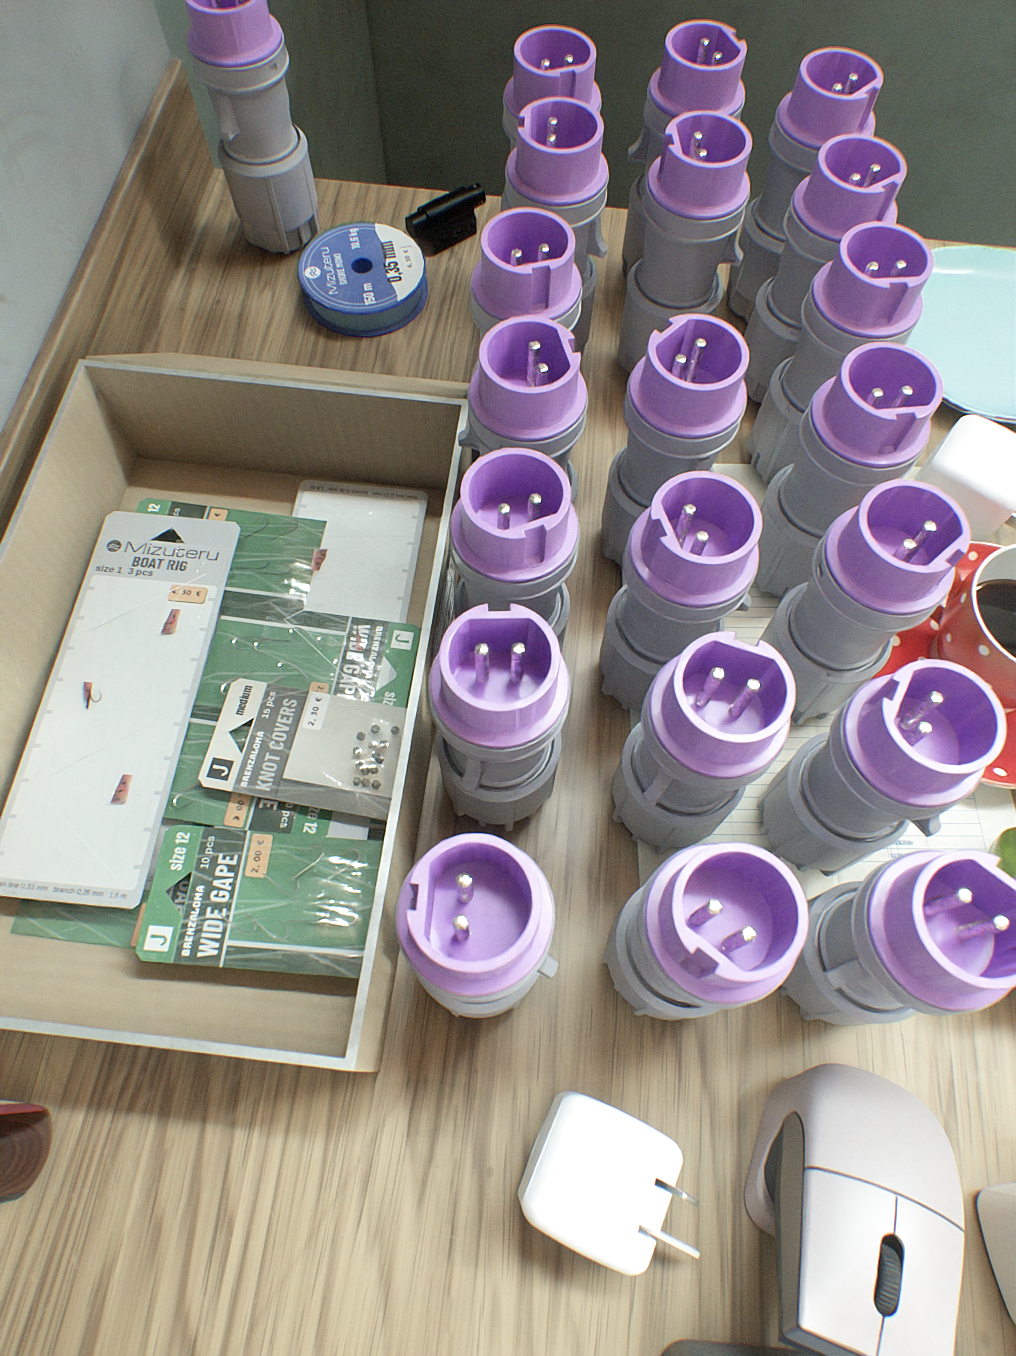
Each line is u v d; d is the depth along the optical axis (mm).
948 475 519
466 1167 404
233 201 612
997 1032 435
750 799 481
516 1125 412
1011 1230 372
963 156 1209
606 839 470
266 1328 377
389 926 397
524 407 394
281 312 622
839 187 449
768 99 1169
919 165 1228
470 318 624
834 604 388
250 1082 417
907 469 417
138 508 532
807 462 436
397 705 483
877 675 496
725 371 420
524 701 325
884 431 392
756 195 1295
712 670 334
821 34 1092
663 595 372
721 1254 393
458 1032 428
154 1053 421
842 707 366
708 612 377
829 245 471
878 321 440
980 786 488
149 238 593
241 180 584
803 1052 428
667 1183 375
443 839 468
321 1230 392
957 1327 384
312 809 458
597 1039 428
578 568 540
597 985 439
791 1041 430
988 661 445
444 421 497
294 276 637
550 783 432
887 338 441
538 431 407
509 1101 416
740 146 469
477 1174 403
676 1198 401
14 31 446
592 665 513
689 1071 424
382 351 609
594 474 570
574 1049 426
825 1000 379
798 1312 318
